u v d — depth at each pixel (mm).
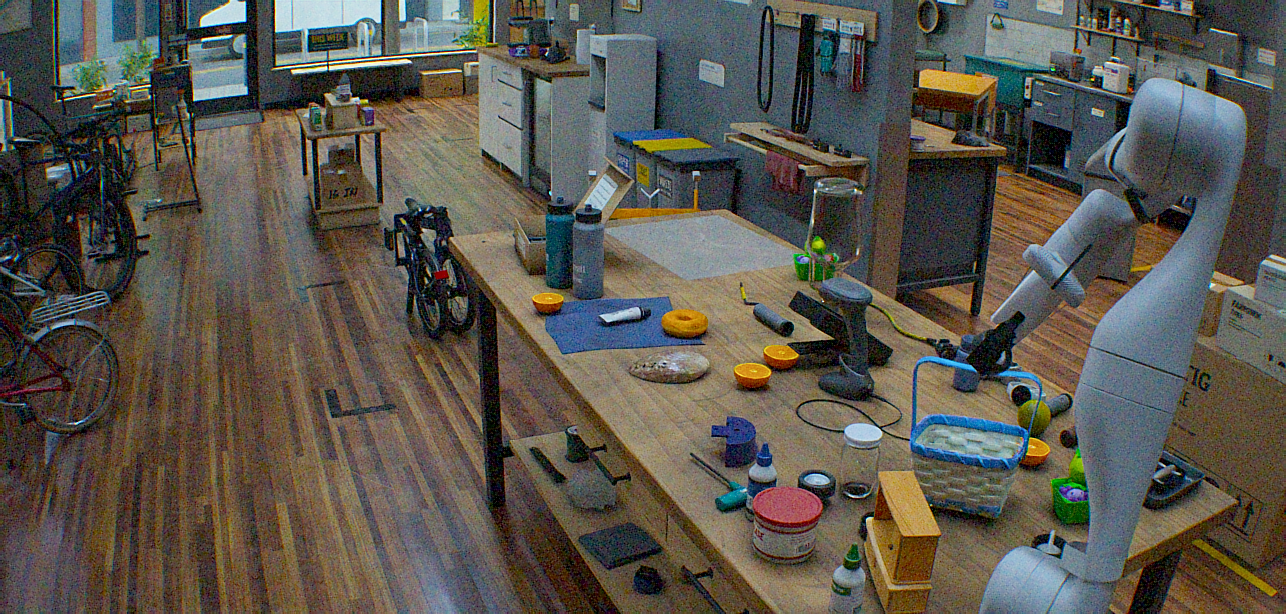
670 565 2427
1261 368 2653
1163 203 1000
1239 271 4647
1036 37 8332
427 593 2626
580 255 2331
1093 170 5301
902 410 1852
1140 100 719
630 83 5910
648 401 1866
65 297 4689
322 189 5985
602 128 5986
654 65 5934
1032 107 7787
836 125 4407
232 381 3829
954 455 1439
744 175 5250
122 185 5692
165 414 3511
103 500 2886
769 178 5018
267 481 3119
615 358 2048
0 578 2377
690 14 5551
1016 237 6197
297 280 5019
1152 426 711
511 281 2475
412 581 2673
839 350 2120
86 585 2440
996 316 1170
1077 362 4277
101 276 5031
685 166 5067
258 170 7518
